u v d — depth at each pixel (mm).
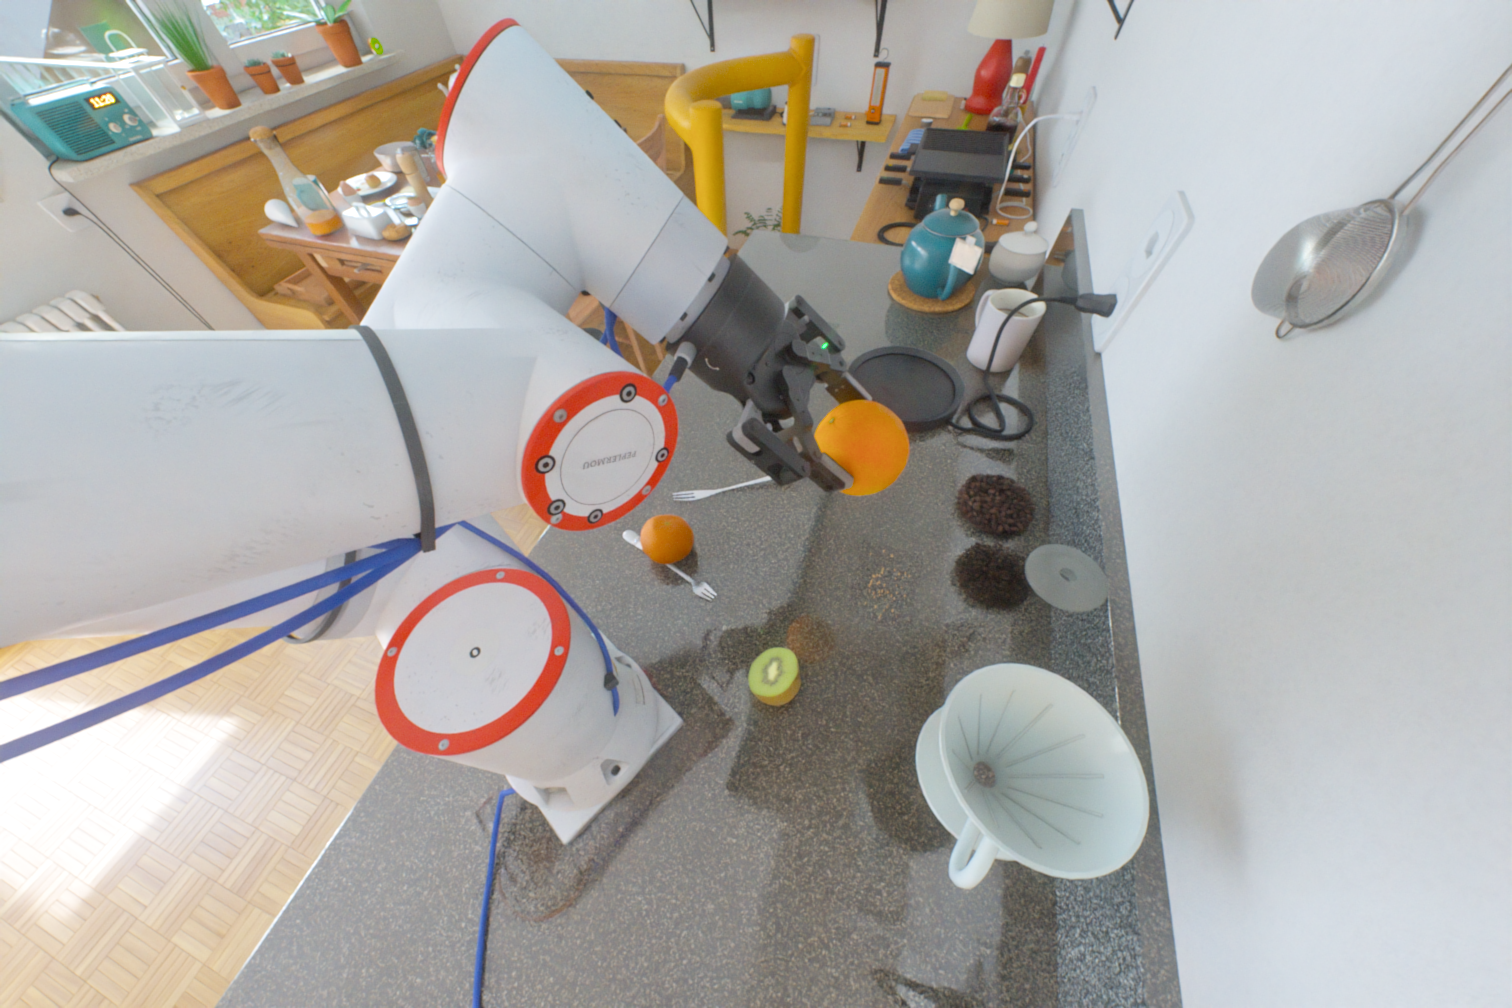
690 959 370
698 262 260
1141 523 436
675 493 627
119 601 122
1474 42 259
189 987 1061
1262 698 278
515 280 238
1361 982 202
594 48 2238
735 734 462
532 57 216
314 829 1226
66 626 121
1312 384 301
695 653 510
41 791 1305
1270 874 248
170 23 1582
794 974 363
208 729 1382
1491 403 211
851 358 788
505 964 373
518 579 311
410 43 2242
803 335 369
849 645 508
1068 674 452
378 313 234
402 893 401
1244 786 274
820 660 500
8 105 1374
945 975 359
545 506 196
